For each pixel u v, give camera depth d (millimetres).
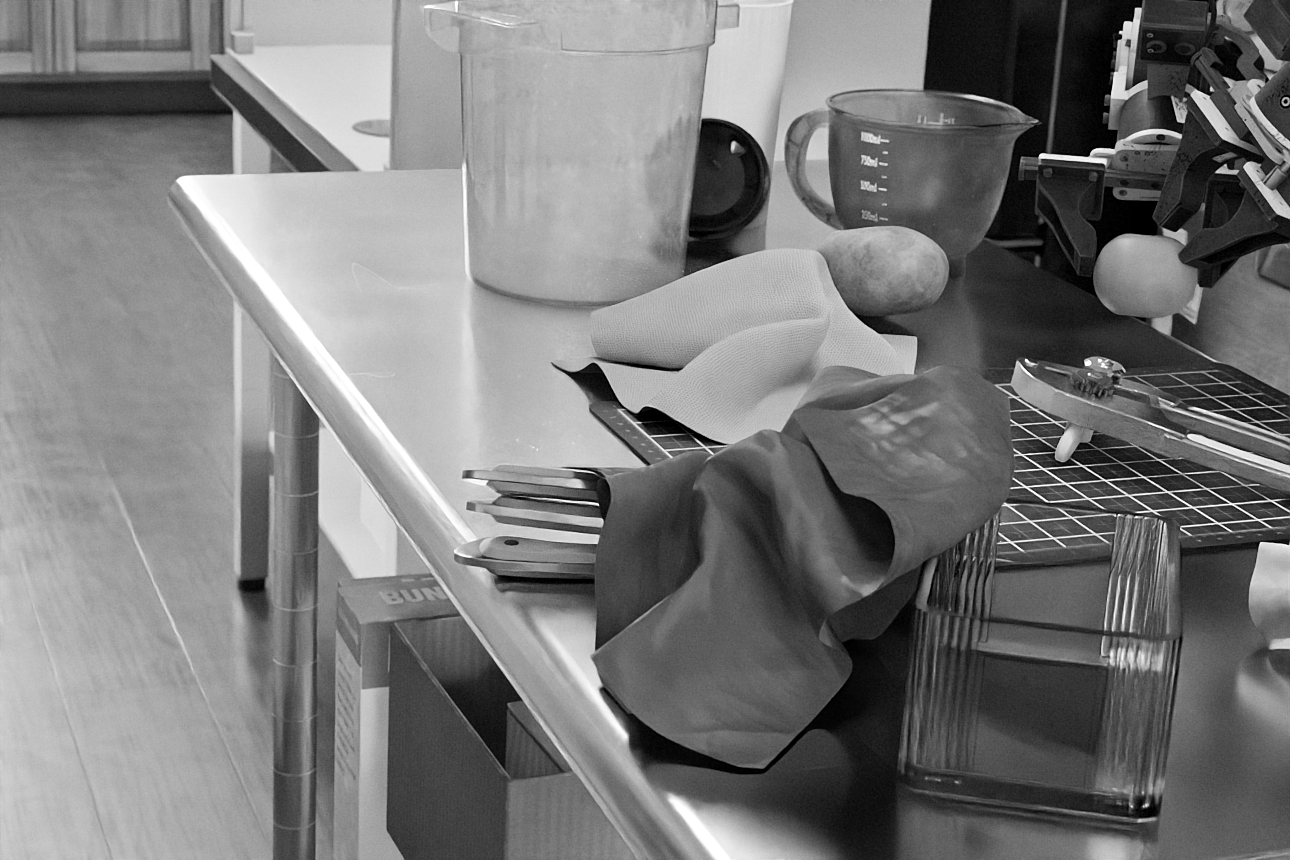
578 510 1214
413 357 1555
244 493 3556
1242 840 980
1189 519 1332
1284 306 2862
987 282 1809
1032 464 1407
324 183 2008
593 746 1049
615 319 1566
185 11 6770
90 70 6724
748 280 1548
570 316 1664
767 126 1908
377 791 1892
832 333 1557
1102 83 3135
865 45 2697
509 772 1789
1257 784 1029
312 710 2086
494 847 1598
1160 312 1526
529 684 1122
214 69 3320
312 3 3419
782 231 1929
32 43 6651
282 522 2025
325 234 1846
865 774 1020
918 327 1682
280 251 1791
